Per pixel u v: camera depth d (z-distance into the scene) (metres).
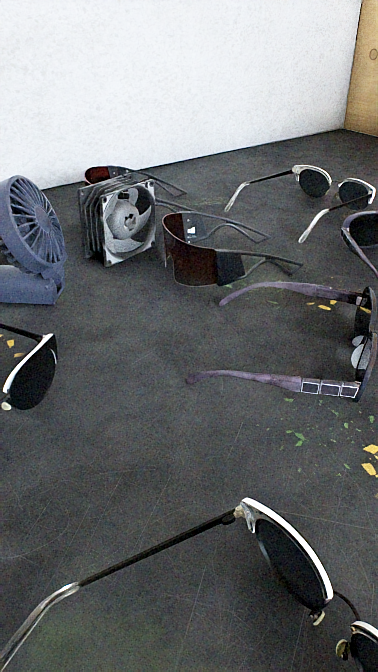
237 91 0.994
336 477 0.366
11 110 0.765
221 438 0.396
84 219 0.612
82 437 0.395
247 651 0.271
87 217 0.609
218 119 0.994
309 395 0.437
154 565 0.310
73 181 0.869
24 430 0.400
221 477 0.365
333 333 0.514
